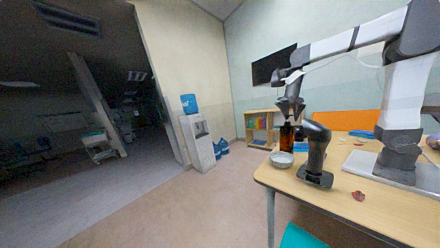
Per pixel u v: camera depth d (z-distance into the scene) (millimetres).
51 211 1395
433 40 231
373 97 1179
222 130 2392
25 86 3446
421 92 268
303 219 862
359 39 299
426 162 347
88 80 2420
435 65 913
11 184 2412
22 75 2800
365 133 583
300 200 317
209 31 1876
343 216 255
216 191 1284
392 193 286
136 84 5062
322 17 1240
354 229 755
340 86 1317
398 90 287
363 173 347
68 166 2977
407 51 252
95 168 2541
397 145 307
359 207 266
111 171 2251
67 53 2191
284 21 1474
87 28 1617
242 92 2293
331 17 1197
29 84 3334
